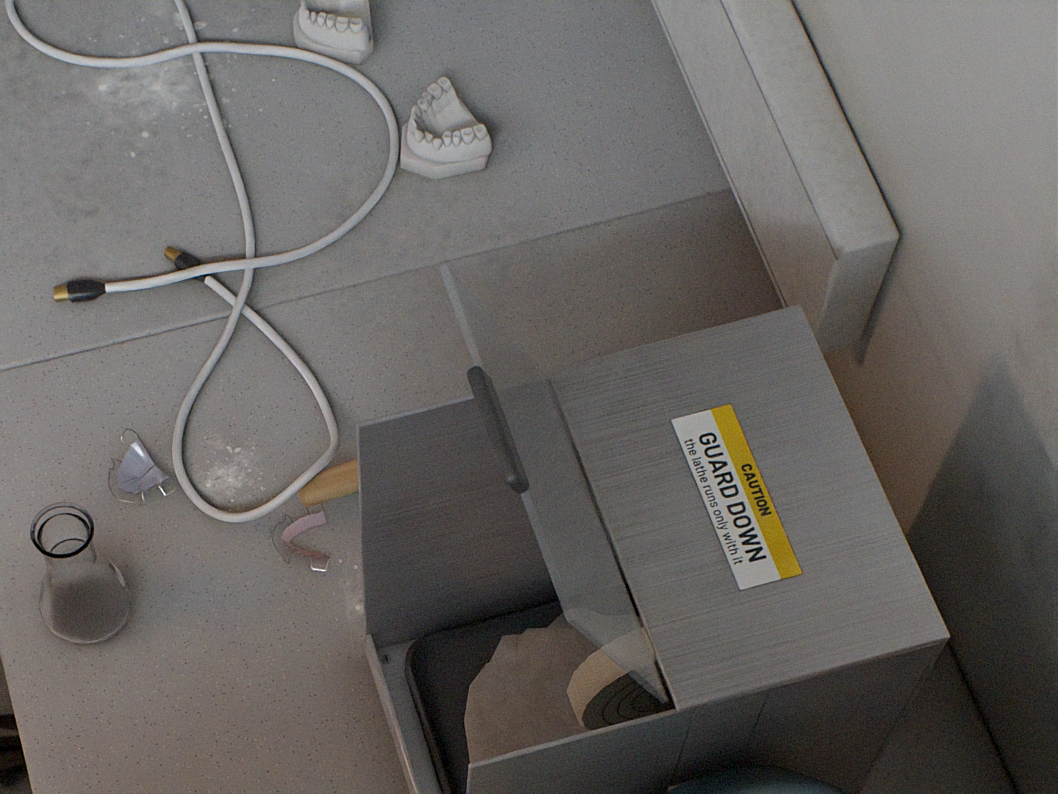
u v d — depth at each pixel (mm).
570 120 1452
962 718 1248
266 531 1319
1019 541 1143
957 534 1223
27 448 1351
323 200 1430
